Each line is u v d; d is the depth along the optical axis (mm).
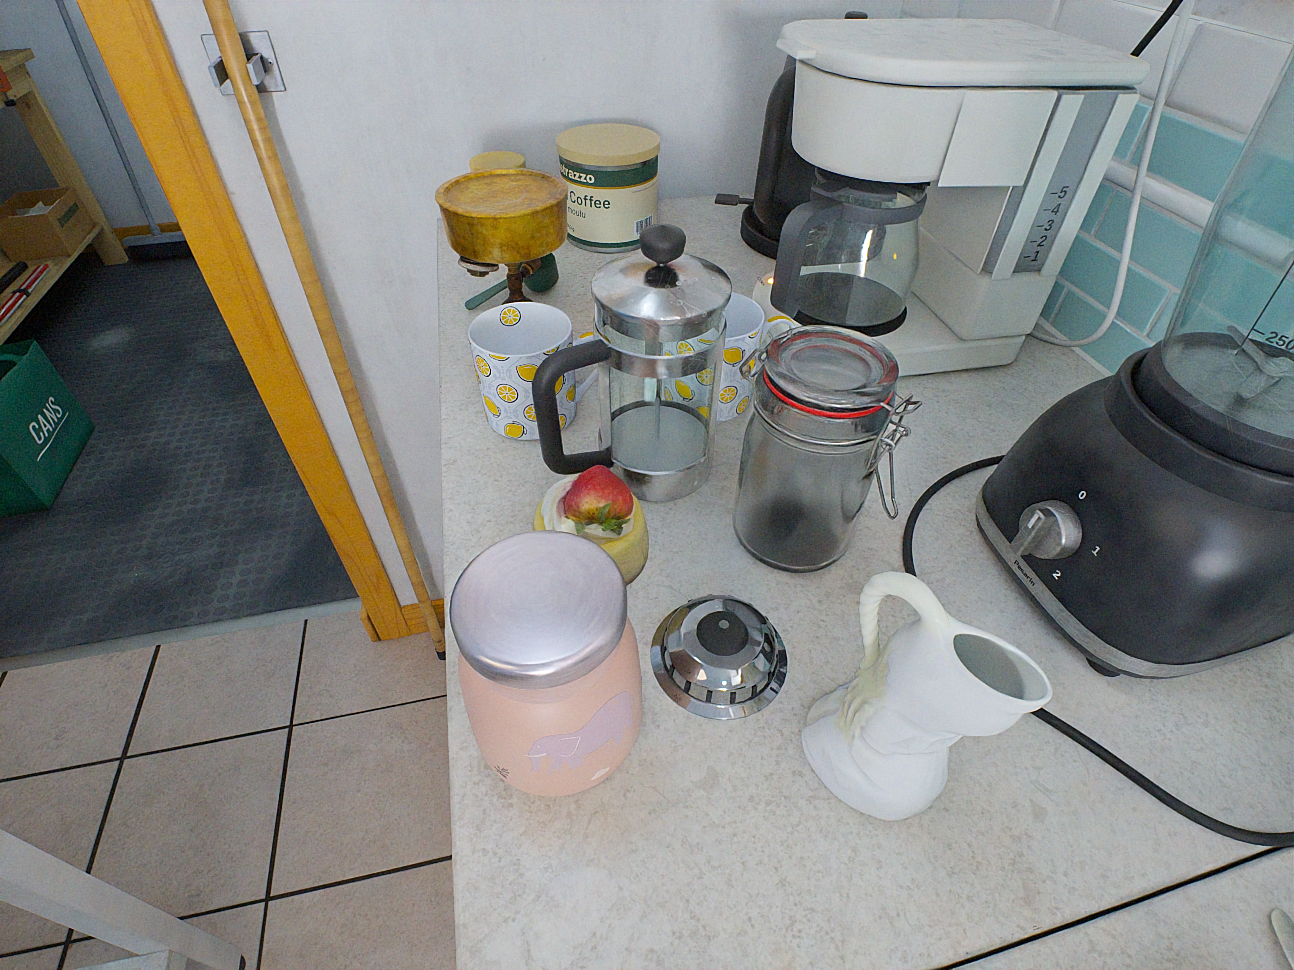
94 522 1678
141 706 1318
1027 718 371
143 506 1722
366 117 773
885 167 481
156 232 2682
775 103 638
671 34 789
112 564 1580
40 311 2455
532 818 330
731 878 311
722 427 557
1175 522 329
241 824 1160
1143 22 528
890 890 308
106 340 2307
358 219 850
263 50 699
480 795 338
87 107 2484
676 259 414
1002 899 305
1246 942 291
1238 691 383
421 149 811
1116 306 572
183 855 1120
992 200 524
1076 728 367
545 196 561
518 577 287
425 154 816
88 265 2733
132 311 2455
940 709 260
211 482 1791
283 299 897
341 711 1321
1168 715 373
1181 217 526
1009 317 582
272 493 1764
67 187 2476
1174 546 329
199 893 1079
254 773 1227
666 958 288
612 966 285
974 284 562
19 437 1622
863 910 302
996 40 484
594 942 292
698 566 449
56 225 2338
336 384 1006
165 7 658
